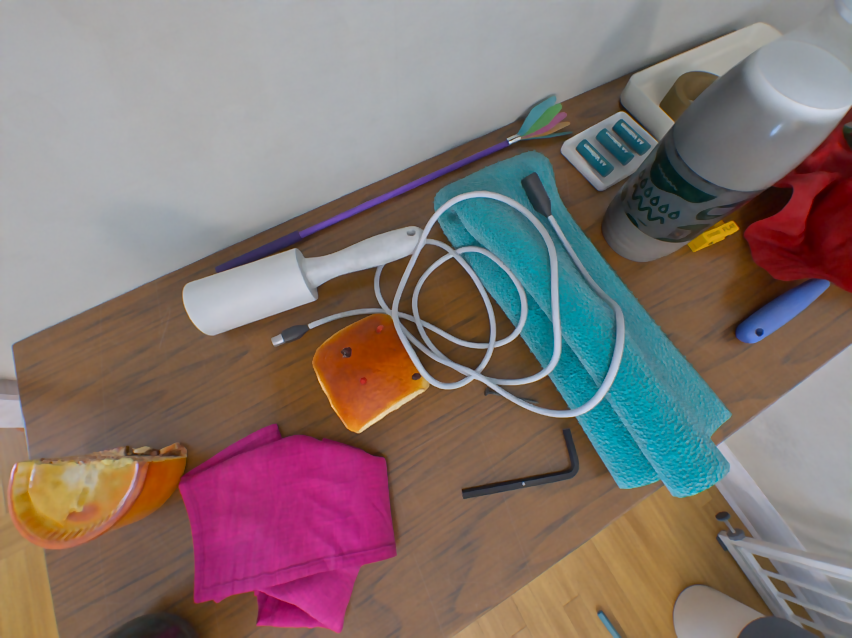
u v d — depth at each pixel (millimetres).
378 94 289
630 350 232
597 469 285
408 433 293
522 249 264
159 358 312
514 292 298
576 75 397
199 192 283
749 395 306
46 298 294
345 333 274
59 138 203
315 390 304
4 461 1012
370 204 361
